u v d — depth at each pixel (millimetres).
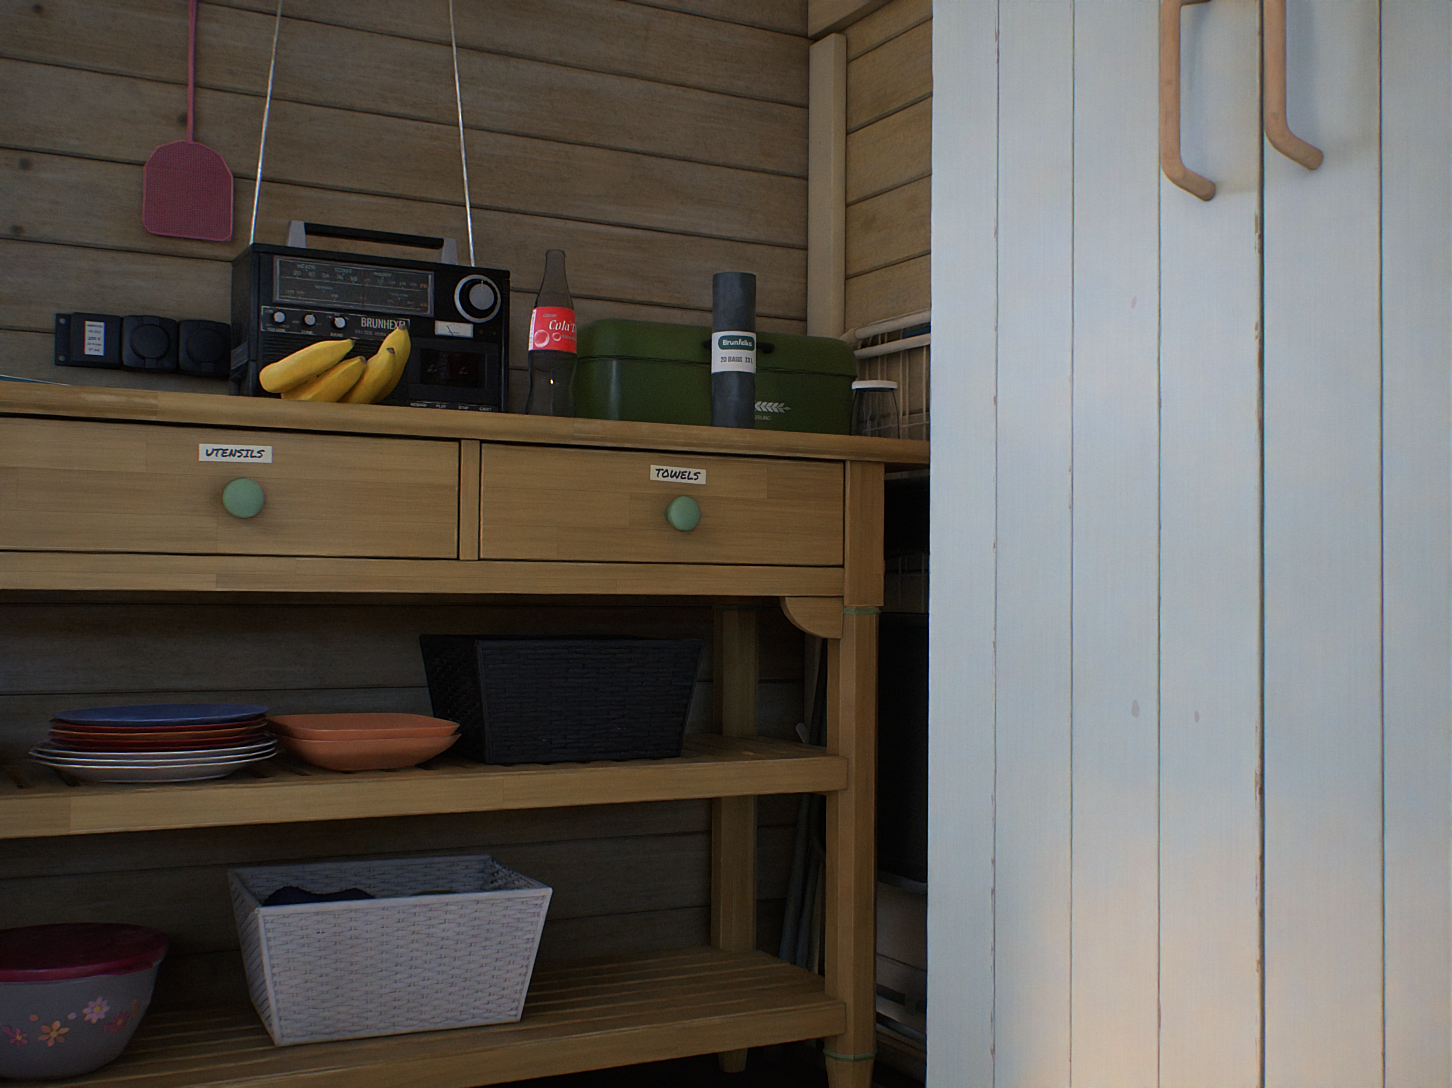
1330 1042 1001
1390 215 976
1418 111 960
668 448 1924
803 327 2590
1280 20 1008
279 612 2185
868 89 2495
